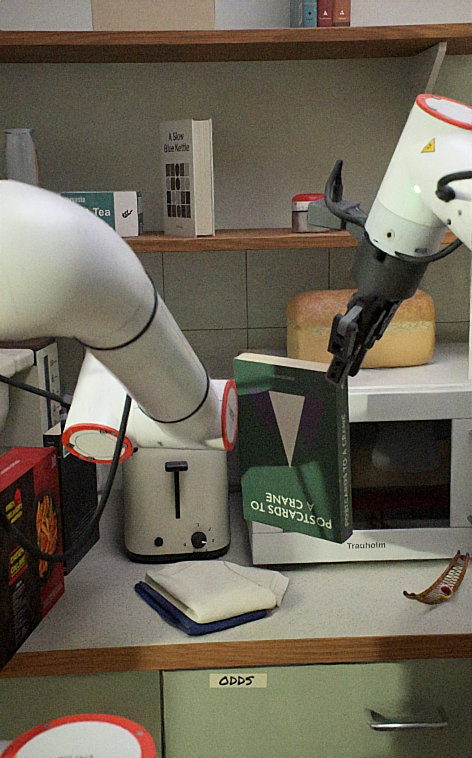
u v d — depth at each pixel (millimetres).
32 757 712
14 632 1174
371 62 1638
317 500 1126
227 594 1256
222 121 1646
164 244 1456
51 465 1281
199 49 1457
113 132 1641
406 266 957
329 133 1658
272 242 1463
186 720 1236
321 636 1199
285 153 1661
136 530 1419
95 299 675
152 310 748
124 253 696
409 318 1459
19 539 776
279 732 1245
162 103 1635
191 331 1711
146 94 1631
